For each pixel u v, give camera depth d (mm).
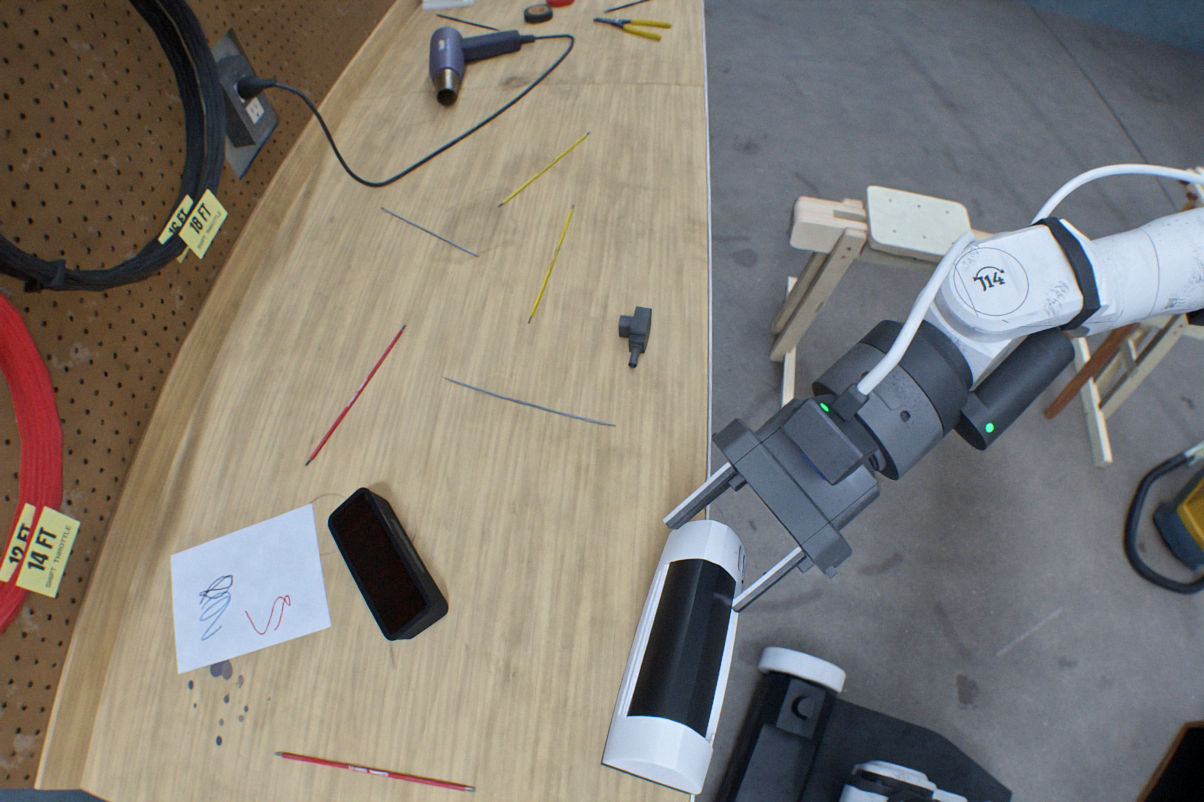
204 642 564
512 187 852
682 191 826
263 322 766
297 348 739
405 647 559
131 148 547
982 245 323
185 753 509
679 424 654
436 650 557
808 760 1086
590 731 516
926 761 1076
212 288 727
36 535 396
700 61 1000
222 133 596
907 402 335
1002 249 318
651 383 680
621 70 995
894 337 349
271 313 773
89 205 504
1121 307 313
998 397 335
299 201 885
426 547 606
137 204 573
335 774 502
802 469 365
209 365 733
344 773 503
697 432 649
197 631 570
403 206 852
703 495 393
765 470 370
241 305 786
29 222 448
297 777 500
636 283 749
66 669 493
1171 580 1311
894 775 682
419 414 680
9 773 406
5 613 365
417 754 511
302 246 831
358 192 879
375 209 855
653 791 488
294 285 794
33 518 409
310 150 908
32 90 403
